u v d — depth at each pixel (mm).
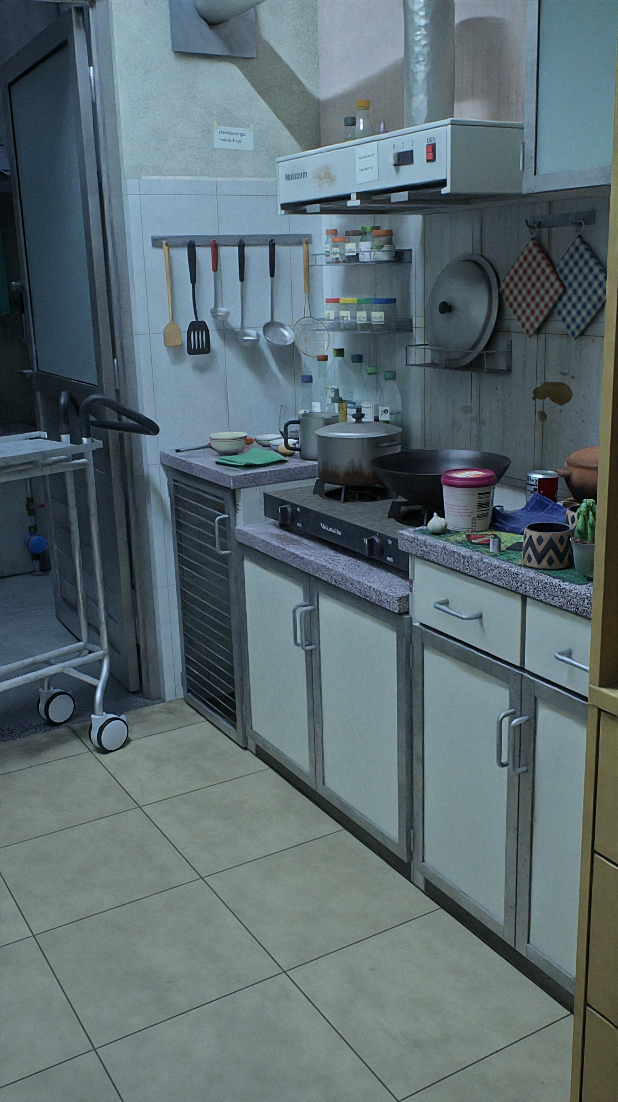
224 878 2407
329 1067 1825
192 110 3042
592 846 1400
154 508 3246
